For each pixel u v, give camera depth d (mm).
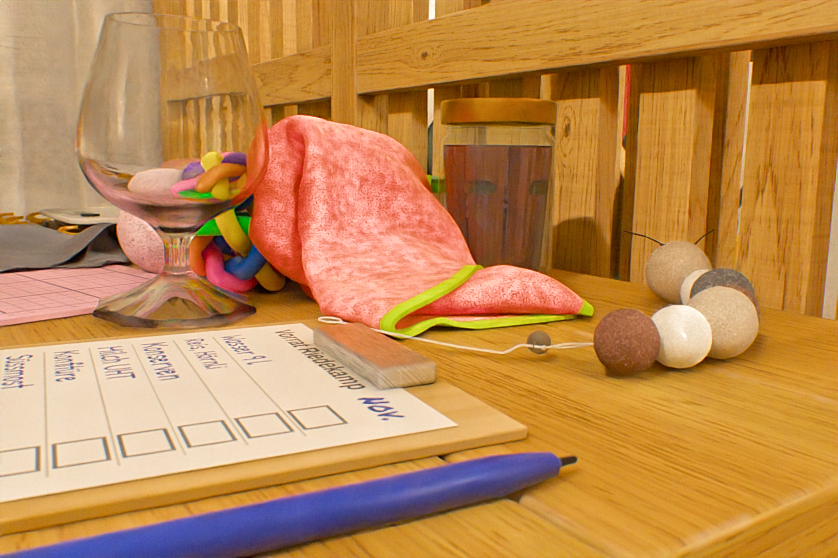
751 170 472
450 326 357
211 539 146
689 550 161
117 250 549
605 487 188
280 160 406
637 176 547
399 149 455
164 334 325
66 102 1467
